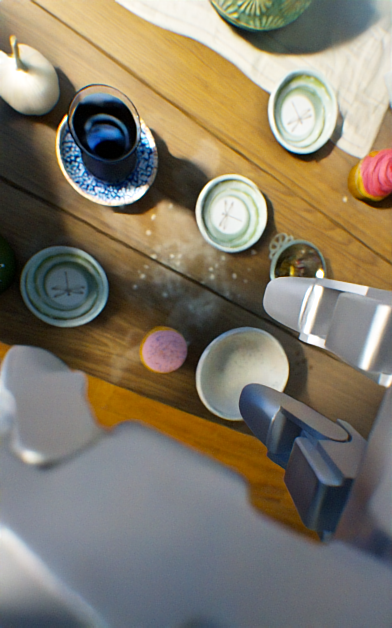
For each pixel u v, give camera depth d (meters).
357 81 0.410
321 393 0.498
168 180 0.375
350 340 0.089
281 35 0.374
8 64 0.281
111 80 0.340
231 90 0.373
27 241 0.350
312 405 0.498
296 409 0.127
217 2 0.319
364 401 0.525
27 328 0.368
